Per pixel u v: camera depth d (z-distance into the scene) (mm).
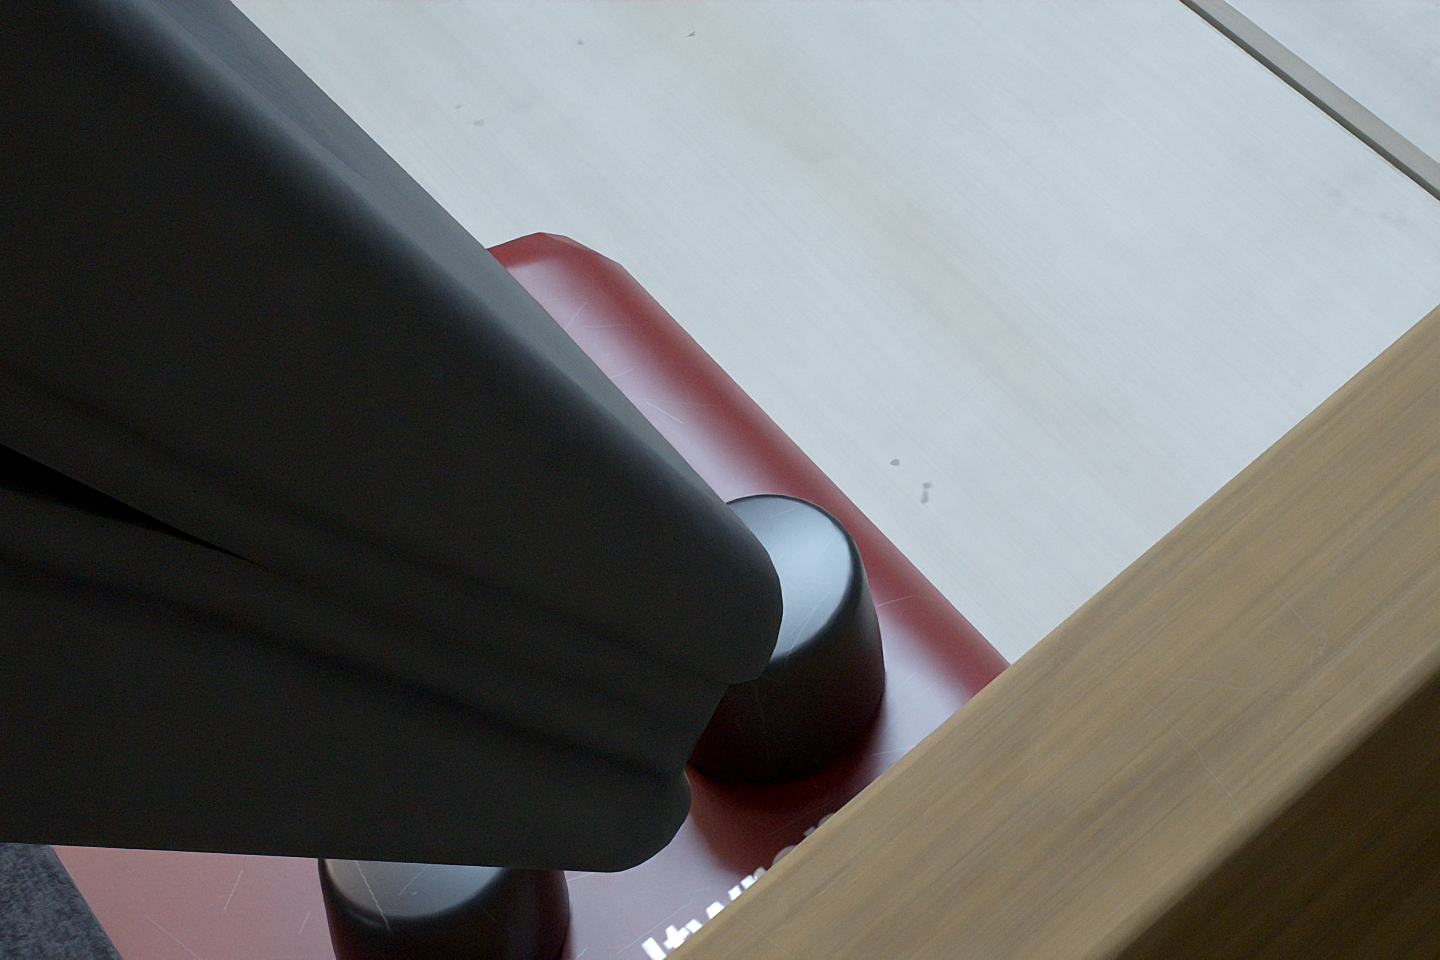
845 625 387
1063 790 322
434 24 852
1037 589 695
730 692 385
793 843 388
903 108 794
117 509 55
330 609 59
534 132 818
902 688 400
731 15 829
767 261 773
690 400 440
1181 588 334
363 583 59
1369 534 333
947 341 744
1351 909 354
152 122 51
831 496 429
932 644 407
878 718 397
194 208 52
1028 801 322
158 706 56
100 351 53
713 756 392
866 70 805
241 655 57
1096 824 319
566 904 384
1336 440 342
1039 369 733
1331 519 335
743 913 322
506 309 62
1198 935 315
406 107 835
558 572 61
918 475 722
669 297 772
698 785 396
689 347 452
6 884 402
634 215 792
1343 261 733
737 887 384
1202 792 318
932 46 805
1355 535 334
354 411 56
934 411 732
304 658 58
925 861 321
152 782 57
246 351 54
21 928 397
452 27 850
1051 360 734
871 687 394
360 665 60
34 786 56
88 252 52
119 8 51
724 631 64
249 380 55
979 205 768
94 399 53
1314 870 323
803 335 755
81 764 56
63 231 51
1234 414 712
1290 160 755
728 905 323
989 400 731
